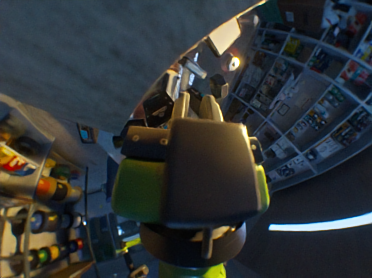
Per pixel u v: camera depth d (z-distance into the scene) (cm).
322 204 33.5
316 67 47.3
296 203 64.1
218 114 7.6
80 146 89.1
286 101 98.0
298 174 91.5
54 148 61.2
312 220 31.2
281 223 57.4
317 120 60.5
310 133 75.0
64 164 72.0
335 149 41.3
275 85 101.5
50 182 43.2
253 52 100.7
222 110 199.0
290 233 38.7
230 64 19.4
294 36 48.3
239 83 149.6
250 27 80.1
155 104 16.2
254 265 32.0
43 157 36.9
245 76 129.6
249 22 14.4
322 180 52.1
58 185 51.4
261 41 85.1
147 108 16.3
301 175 83.5
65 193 57.3
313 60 43.9
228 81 152.9
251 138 5.8
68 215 47.3
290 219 52.6
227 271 59.5
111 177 97.1
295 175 95.9
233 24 11.8
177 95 127.4
